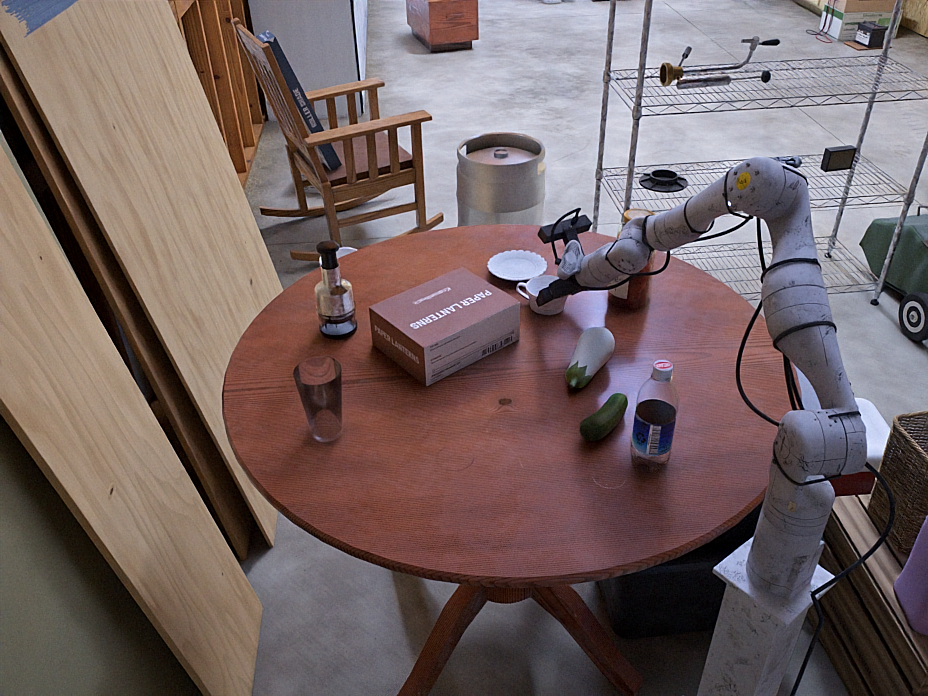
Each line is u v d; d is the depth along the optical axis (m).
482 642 2.193
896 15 3.204
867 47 6.596
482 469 1.452
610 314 1.854
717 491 1.395
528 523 1.345
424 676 1.992
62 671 1.426
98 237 1.852
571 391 1.628
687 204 1.388
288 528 2.541
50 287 1.530
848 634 2.018
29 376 1.400
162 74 2.407
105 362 1.681
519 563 1.278
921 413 1.899
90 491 1.518
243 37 3.572
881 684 1.890
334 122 4.108
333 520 1.360
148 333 2.031
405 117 3.670
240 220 2.888
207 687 1.834
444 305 1.714
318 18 5.179
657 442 1.384
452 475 1.441
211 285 2.433
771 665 1.353
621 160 4.858
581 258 1.683
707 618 2.159
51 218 2.235
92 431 1.571
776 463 1.147
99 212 1.802
